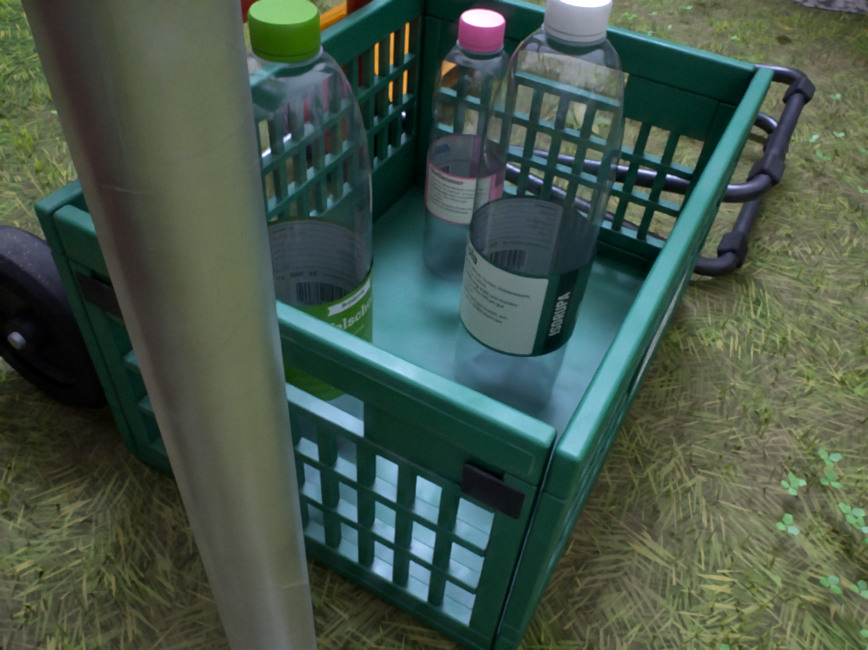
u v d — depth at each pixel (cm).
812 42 113.1
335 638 45.6
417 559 40.9
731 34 112.4
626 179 64.6
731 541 52.0
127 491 51.8
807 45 110.2
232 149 9.9
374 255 68.5
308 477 51.3
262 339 12.6
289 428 15.4
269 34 33.1
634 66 58.0
